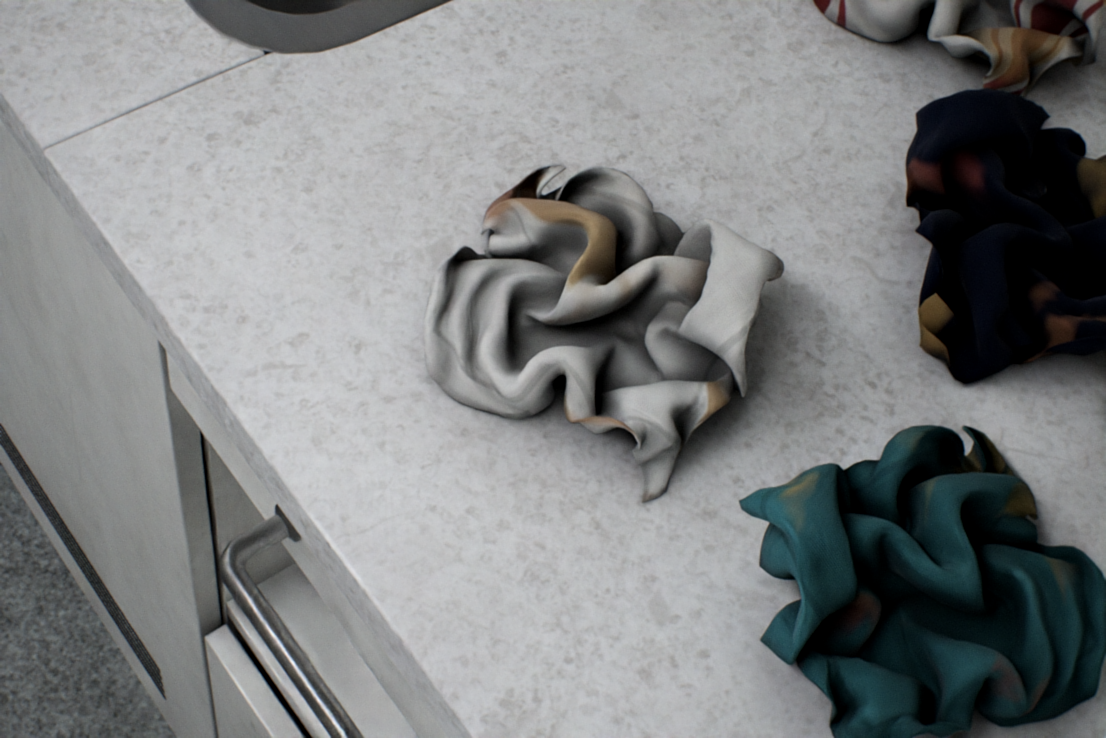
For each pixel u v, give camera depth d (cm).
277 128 76.1
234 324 69.5
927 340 71.4
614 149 77.8
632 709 61.5
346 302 70.8
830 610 60.8
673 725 61.3
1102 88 84.4
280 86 77.6
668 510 66.7
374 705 103.8
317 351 69.2
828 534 60.5
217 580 105.5
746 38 83.3
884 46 84.2
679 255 71.2
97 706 151.8
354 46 79.7
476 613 63.1
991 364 71.5
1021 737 62.6
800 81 81.9
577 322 69.2
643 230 70.9
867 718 59.4
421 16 81.4
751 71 81.9
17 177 90.4
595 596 64.1
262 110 76.6
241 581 72.9
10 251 102.0
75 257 87.4
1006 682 60.3
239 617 106.2
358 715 103.3
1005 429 71.0
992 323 71.0
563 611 63.5
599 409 67.4
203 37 78.9
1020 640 63.4
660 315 69.8
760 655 63.4
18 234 97.5
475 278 68.9
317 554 66.4
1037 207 73.8
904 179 78.9
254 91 77.3
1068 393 72.6
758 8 84.7
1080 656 63.3
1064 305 72.4
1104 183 76.7
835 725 61.3
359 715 103.3
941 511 63.3
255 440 66.4
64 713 151.0
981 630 64.6
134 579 120.4
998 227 72.2
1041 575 64.2
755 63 82.3
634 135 78.5
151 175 73.6
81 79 76.5
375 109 77.5
